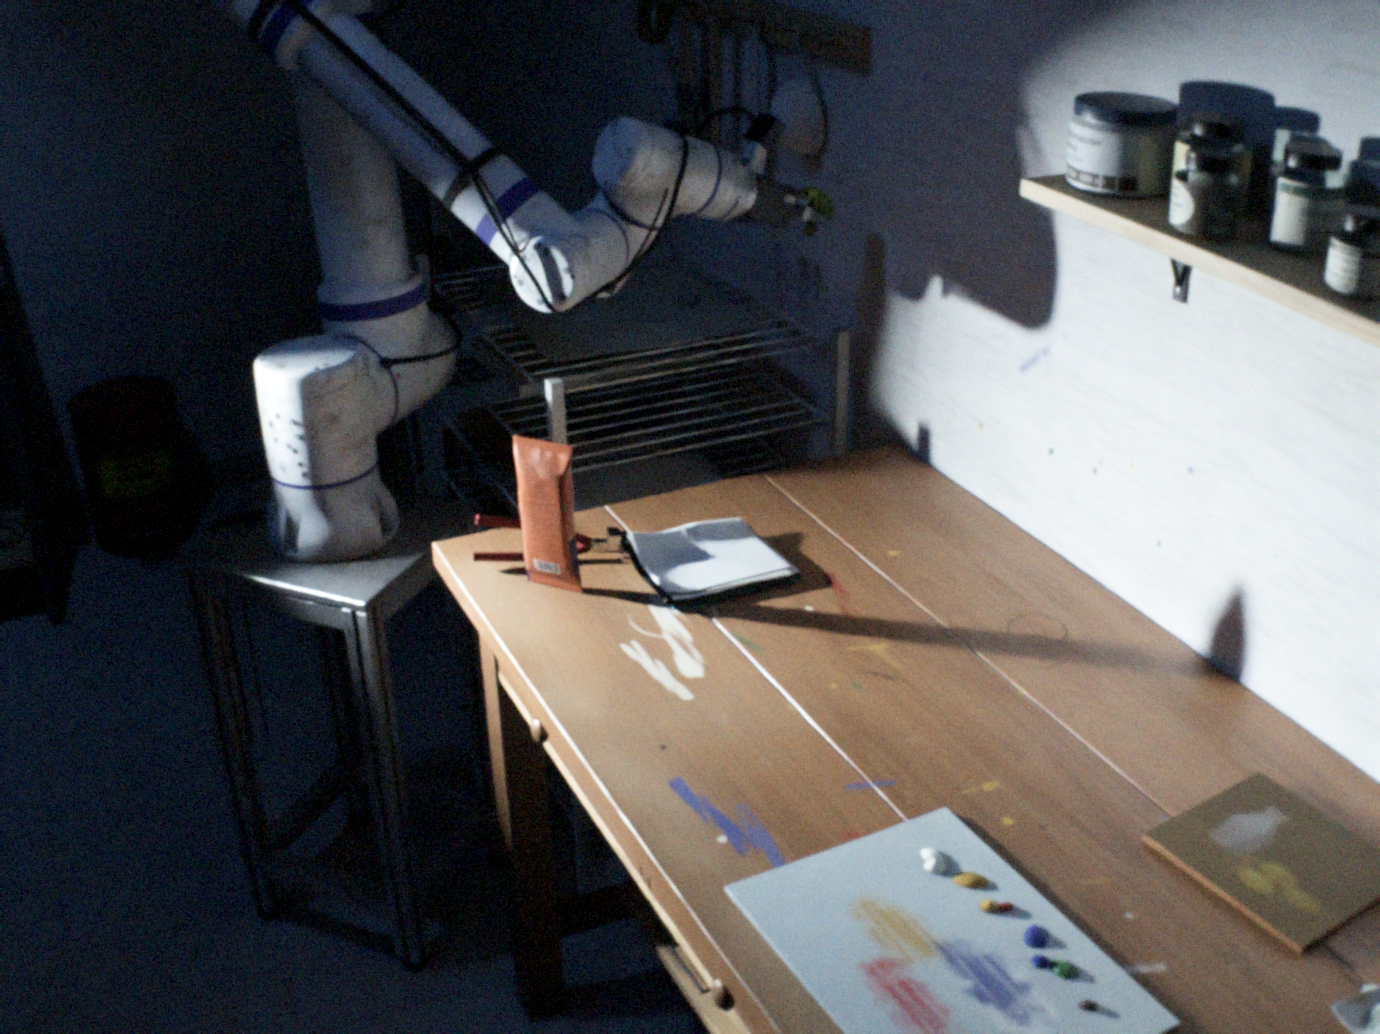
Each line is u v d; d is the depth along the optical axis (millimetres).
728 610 1786
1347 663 1464
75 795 2746
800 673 1661
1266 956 1232
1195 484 1633
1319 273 1266
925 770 1497
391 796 2173
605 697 1625
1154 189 1476
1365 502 1402
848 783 1481
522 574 1871
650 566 1847
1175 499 1670
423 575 2163
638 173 1879
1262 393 1506
